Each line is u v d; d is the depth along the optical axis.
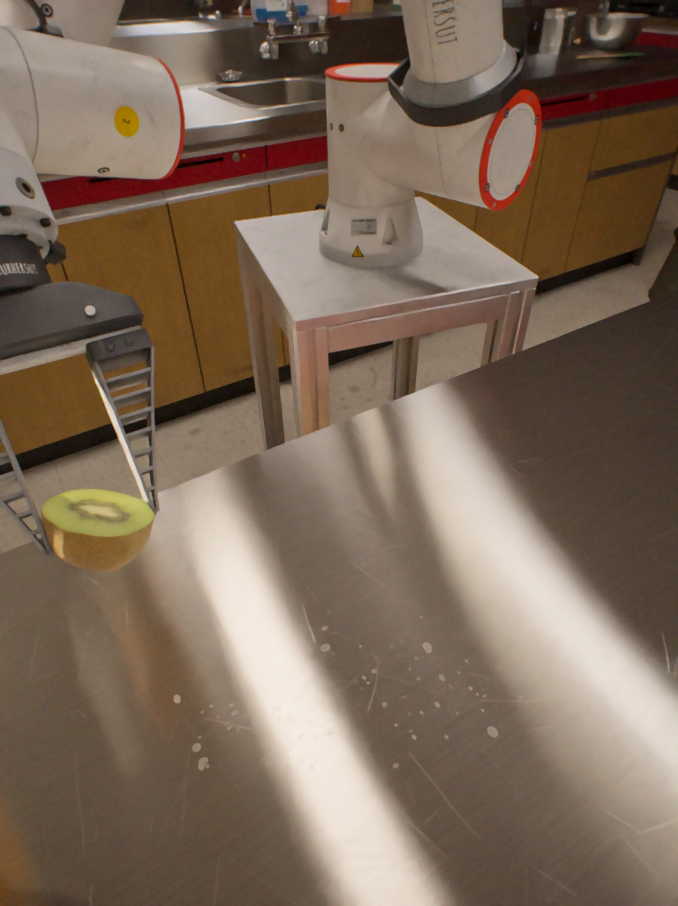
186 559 0.430
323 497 0.476
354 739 0.330
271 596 0.404
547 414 0.556
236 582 0.413
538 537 0.440
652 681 0.353
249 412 2.097
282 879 0.280
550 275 2.657
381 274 0.759
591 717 0.337
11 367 0.326
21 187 0.316
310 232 0.877
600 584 0.407
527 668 0.360
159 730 0.335
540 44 2.437
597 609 0.392
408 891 0.276
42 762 0.323
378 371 2.288
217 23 2.131
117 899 0.276
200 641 0.378
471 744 0.327
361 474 0.497
